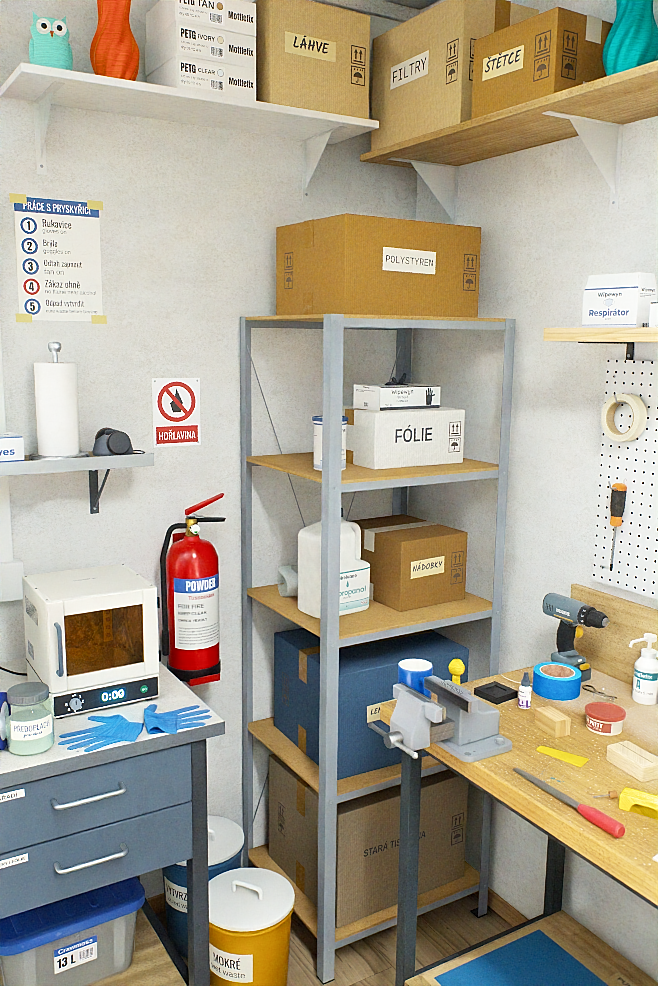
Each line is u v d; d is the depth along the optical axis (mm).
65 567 2319
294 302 2310
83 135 2171
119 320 2290
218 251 2402
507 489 2459
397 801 2425
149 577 2447
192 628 2358
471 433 2574
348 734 2320
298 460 2454
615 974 2092
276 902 2186
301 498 2664
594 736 1827
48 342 2206
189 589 2338
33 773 1719
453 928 2566
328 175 2539
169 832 1910
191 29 2031
